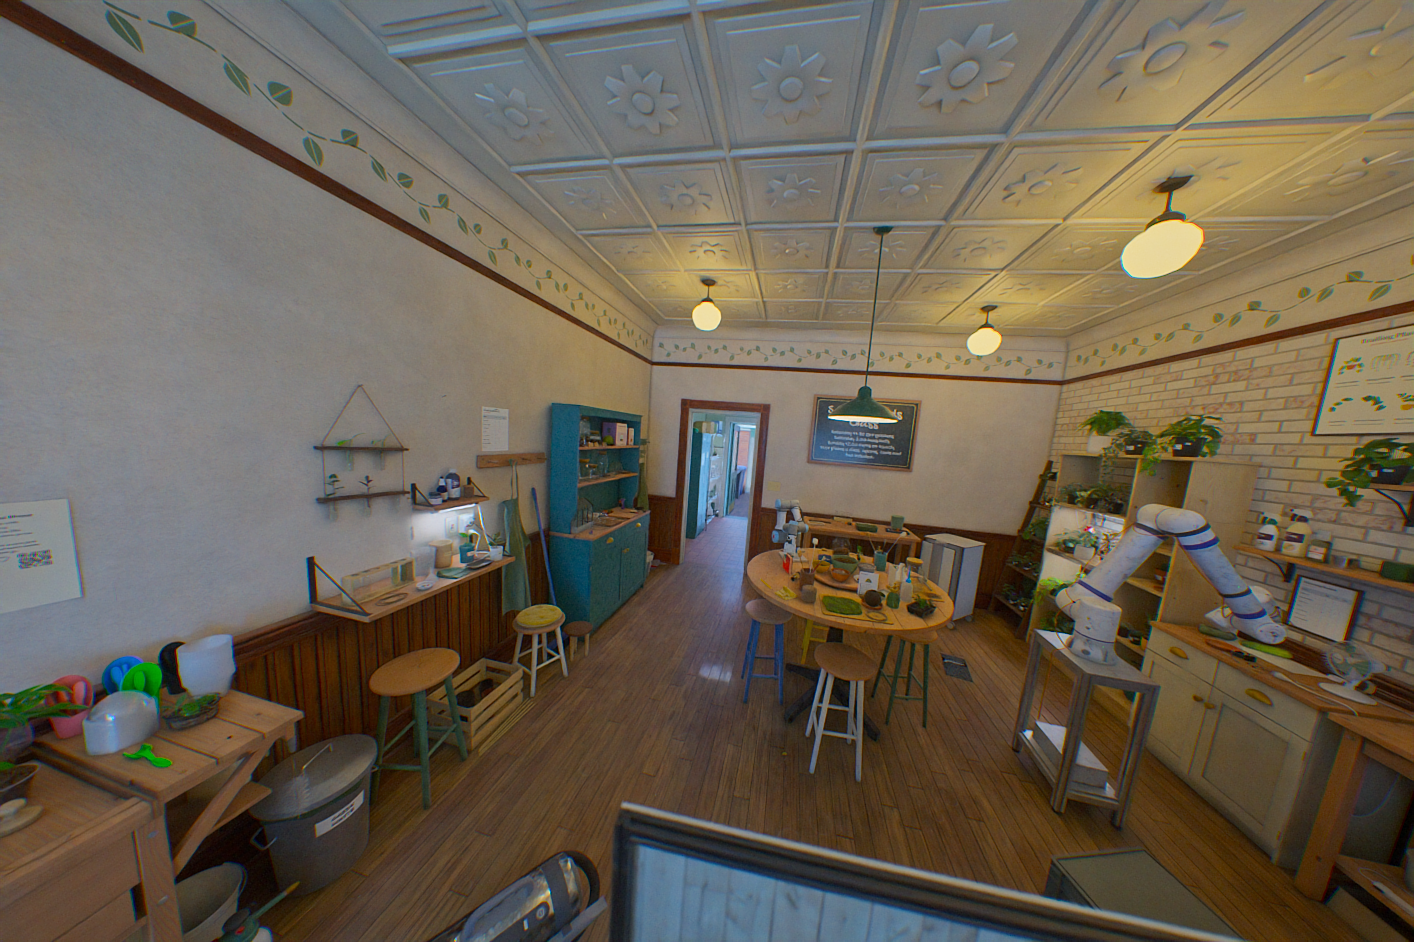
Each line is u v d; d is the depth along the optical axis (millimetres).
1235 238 1930
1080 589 1975
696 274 2998
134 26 963
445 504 1911
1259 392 2166
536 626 2312
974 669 2998
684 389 4682
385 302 1644
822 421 4384
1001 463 4059
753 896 401
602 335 3472
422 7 1143
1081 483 3261
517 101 1461
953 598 3637
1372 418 1712
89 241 935
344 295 1491
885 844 1603
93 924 732
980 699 2627
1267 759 1663
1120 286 2551
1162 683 2164
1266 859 1628
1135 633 2469
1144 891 1125
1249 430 2199
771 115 1442
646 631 3215
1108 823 1758
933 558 3715
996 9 1032
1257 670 1755
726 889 406
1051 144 1473
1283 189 1573
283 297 1312
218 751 908
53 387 907
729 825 1639
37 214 865
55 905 690
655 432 4816
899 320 3661
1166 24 1022
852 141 1552
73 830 728
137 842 779
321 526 1490
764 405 4477
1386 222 1685
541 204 2184
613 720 2192
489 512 2361
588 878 1284
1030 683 2108
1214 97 1213
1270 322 2144
